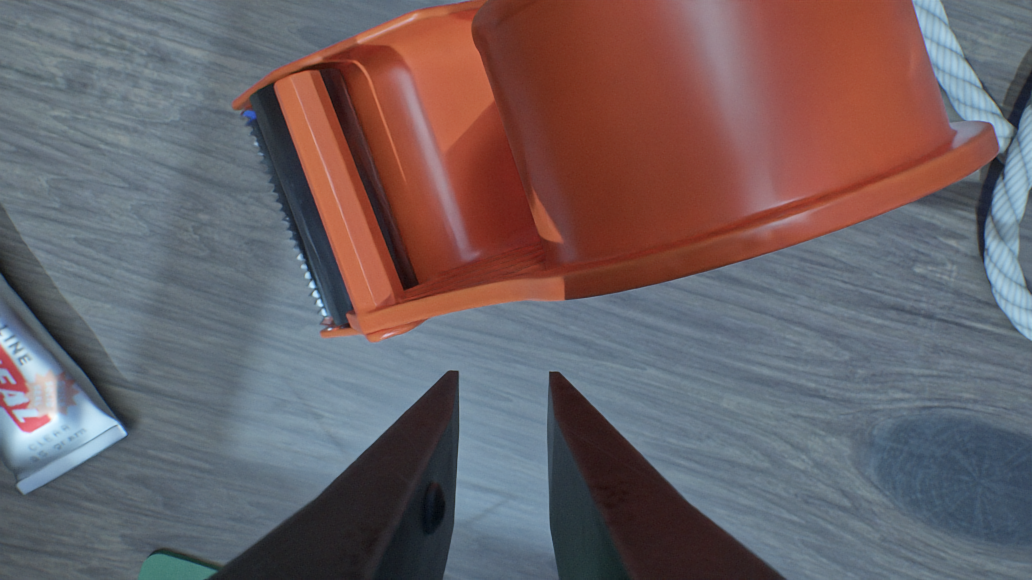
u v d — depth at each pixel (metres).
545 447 0.263
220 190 0.253
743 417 0.263
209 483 0.263
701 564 0.079
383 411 0.261
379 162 0.238
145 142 0.251
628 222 0.135
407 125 0.232
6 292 0.244
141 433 0.261
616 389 0.261
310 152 0.190
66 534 0.265
